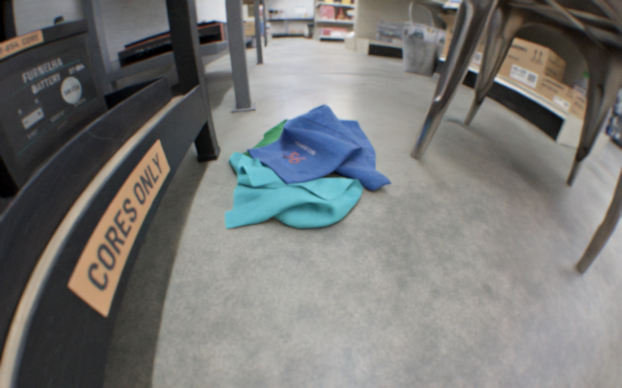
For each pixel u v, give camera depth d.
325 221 0.274
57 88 0.154
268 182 0.313
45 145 0.156
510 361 0.144
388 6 1.898
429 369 0.158
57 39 0.125
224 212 0.304
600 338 0.111
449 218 0.290
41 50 0.108
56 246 0.094
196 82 0.304
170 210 0.309
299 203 0.271
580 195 0.344
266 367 0.168
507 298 0.194
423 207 0.307
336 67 1.202
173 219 0.296
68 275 0.081
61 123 0.175
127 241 0.140
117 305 0.118
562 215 0.290
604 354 0.092
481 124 0.609
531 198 0.326
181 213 0.304
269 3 7.135
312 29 5.411
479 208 0.305
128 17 0.548
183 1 0.212
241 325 0.195
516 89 0.772
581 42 0.174
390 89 0.823
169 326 0.189
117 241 0.128
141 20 0.640
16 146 0.114
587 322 0.137
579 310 0.154
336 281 0.229
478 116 0.676
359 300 0.213
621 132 1.907
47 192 0.094
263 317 0.202
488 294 0.202
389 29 1.855
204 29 0.522
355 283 0.226
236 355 0.175
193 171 0.382
